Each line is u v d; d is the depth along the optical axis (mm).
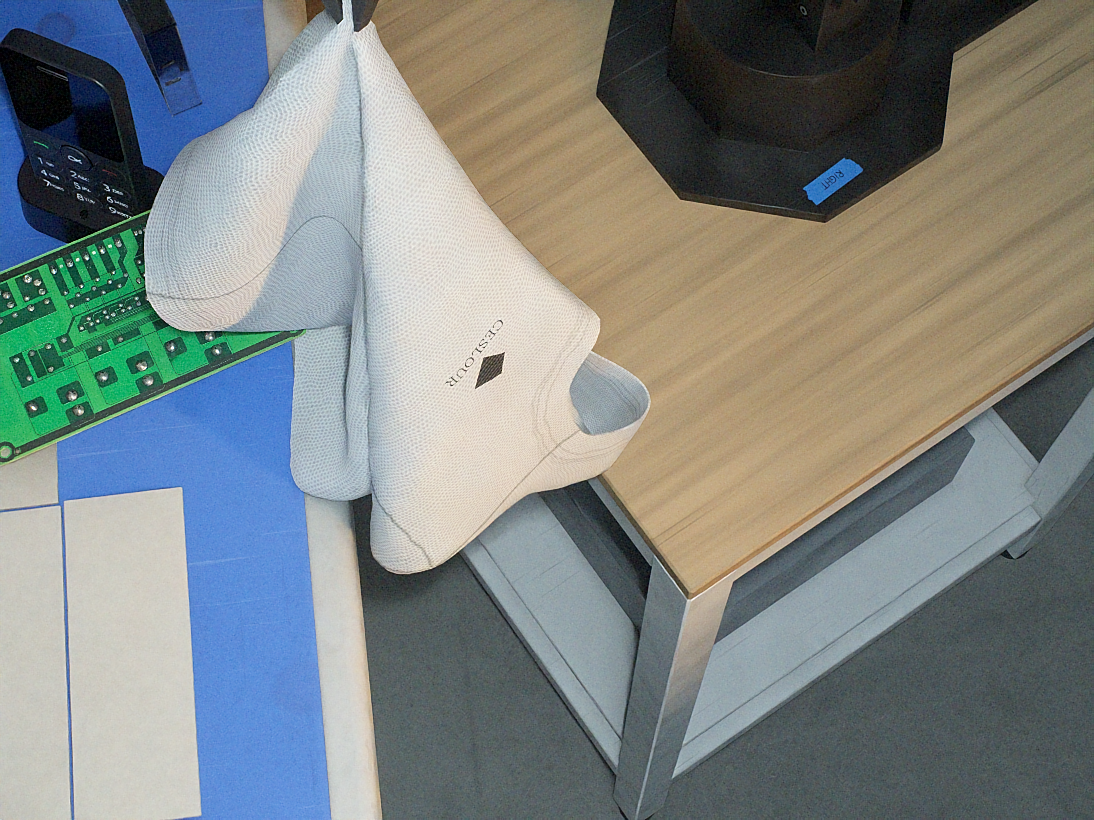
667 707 1247
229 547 841
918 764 1708
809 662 1605
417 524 826
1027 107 1104
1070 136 1096
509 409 811
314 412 860
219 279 723
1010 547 1750
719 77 1041
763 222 1076
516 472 854
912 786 1700
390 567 853
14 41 794
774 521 1008
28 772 801
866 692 1733
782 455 1022
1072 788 1699
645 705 1288
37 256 896
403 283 708
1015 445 1678
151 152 917
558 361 806
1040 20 1126
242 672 819
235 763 805
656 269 1065
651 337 1049
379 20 1128
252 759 805
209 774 803
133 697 813
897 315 1054
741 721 1586
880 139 1086
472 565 1646
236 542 842
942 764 1707
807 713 1726
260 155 647
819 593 1613
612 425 957
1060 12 1128
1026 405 1839
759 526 1007
